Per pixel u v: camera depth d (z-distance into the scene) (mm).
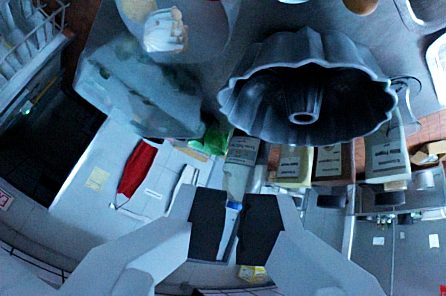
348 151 294
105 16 429
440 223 1009
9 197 1102
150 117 785
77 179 1701
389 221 1663
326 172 287
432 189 1511
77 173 1741
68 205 1464
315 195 3342
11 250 748
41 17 2355
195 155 2675
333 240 2185
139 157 2246
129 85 638
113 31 456
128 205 1844
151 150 2410
